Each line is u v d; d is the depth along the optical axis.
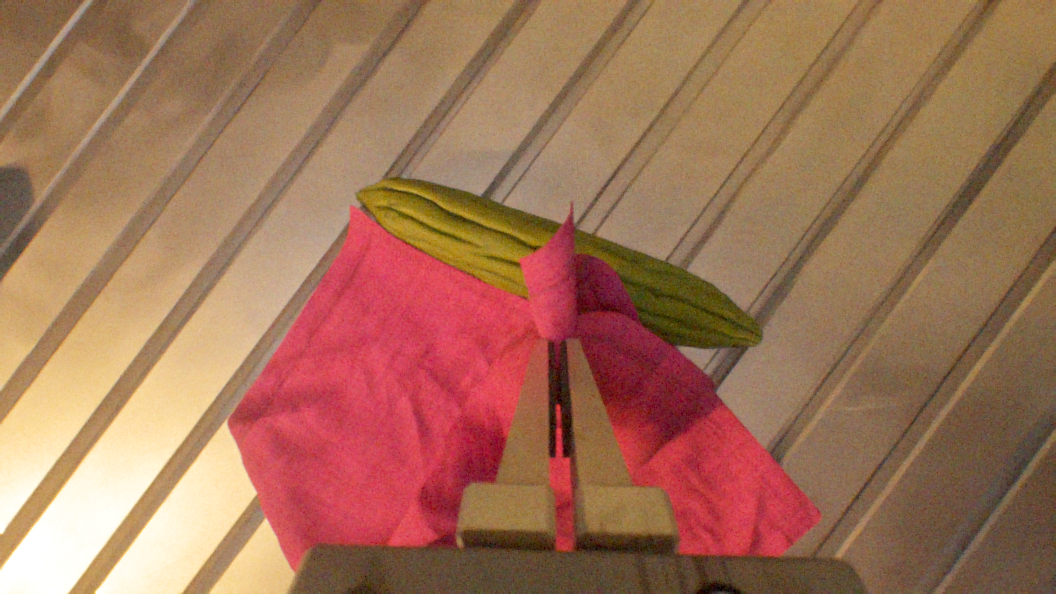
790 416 0.220
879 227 0.222
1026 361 0.217
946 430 0.217
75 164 0.240
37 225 0.244
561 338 0.143
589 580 0.064
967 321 0.219
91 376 0.233
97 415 0.234
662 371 0.180
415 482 0.223
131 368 0.234
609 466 0.094
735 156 0.225
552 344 0.141
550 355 0.137
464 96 0.243
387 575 0.065
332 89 0.234
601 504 0.081
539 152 0.230
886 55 0.224
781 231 0.223
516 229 0.191
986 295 0.219
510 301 0.214
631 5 0.236
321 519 0.220
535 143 0.241
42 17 0.241
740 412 0.221
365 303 0.228
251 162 0.234
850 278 0.221
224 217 0.233
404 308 0.227
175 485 0.230
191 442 0.236
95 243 0.235
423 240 0.199
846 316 0.221
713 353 0.222
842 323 0.221
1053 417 0.220
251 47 0.236
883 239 0.221
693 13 0.229
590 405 0.113
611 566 0.065
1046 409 0.225
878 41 0.225
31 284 0.236
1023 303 0.219
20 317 0.235
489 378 0.213
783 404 0.220
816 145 0.224
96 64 0.239
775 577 0.063
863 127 0.224
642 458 0.193
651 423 0.181
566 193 0.228
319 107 0.234
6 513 0.232
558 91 0.230
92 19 0.247
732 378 0.221
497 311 0.221
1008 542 0.214
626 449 0.186
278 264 0.232
